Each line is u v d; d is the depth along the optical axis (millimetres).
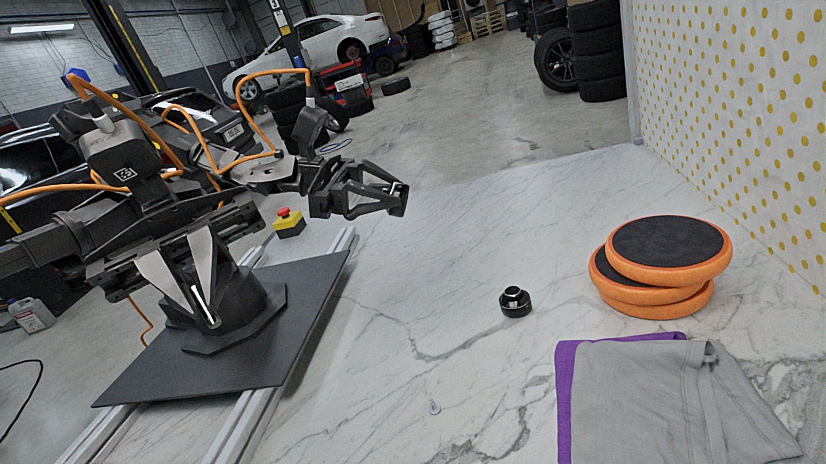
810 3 438
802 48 462
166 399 673
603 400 447
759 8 519
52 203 4047
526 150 3627
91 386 2405
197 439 633
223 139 4409
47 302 3649
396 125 6208
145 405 736
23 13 8990
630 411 432
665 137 917
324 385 652
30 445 2094
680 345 461
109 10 5394
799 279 554
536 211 934
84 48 10174
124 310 3225
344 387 635
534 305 667
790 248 559
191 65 13657
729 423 405
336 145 6255
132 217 430
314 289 833
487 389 552
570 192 964
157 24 12602
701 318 548
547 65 4764
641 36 933
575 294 660
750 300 550
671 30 776
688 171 834
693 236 558
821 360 453
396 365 643
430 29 15055
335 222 1248
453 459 481
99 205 423
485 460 469
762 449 373
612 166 1016
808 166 492
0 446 2163
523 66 7329
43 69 9149
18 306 3282
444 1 16047
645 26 897
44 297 3636
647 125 1017
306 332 711
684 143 825
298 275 909
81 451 628
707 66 674
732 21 581
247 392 630
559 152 3360
